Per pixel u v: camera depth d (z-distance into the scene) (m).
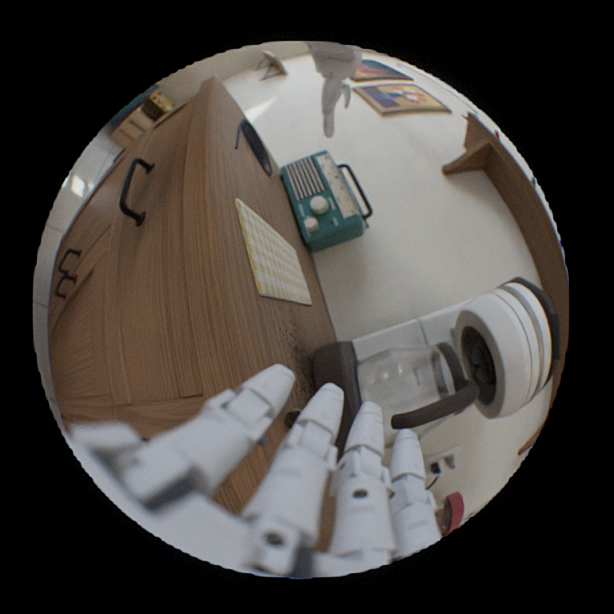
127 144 0.926
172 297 0.184
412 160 0.572
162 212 0.221
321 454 0.056
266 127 0.770
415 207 0.551
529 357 0.162
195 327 0.144
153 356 0.190
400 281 0.538
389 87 0.627
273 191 0.408
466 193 0.509
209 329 0.141
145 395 0.188
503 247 0.458
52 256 0.490
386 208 0.575
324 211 0.498
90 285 0.263
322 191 0.510
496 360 0.198
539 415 0.323
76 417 0.246
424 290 0.517
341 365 0.243
